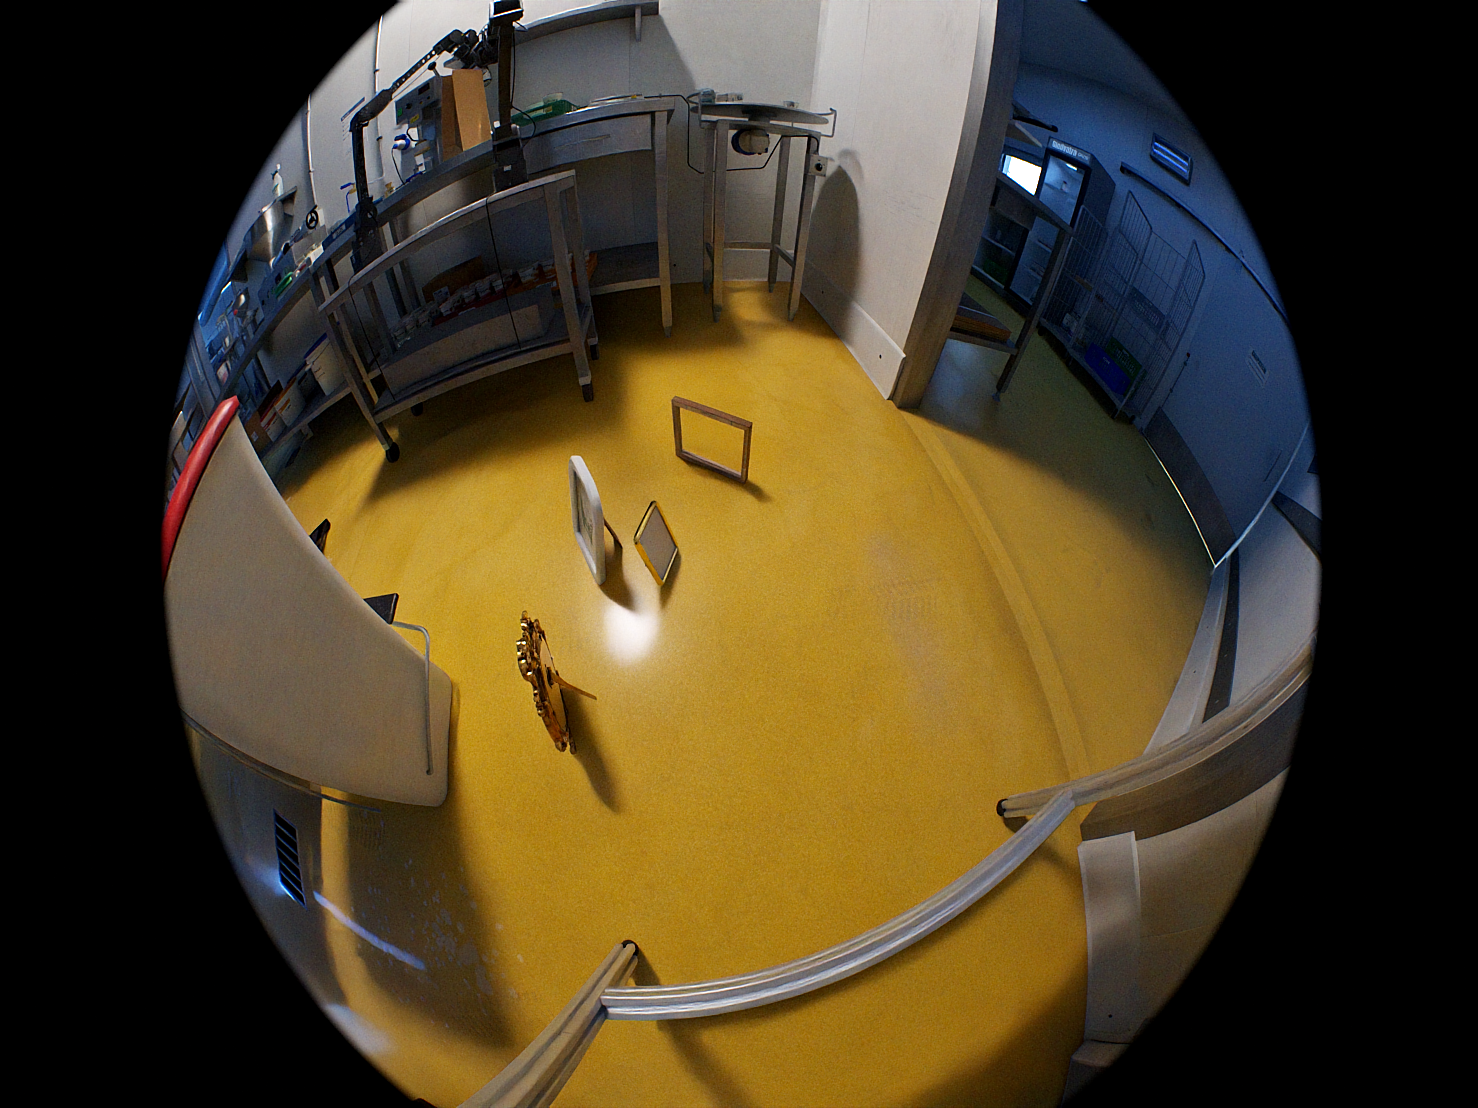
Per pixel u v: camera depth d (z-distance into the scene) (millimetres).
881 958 243
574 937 360
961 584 777
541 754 526
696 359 1217
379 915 224
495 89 582
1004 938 336
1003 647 689
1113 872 276
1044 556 849
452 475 866
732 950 382
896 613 728
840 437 1026
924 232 781
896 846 479
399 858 329
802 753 572
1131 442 1565
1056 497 1010
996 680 646
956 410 1206
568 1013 157
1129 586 813
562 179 593
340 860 241
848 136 932
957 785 532
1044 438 1227
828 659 668
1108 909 238
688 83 890
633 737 567
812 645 682
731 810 515
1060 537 900
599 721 574
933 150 600
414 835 372
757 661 659
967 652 682
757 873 459
